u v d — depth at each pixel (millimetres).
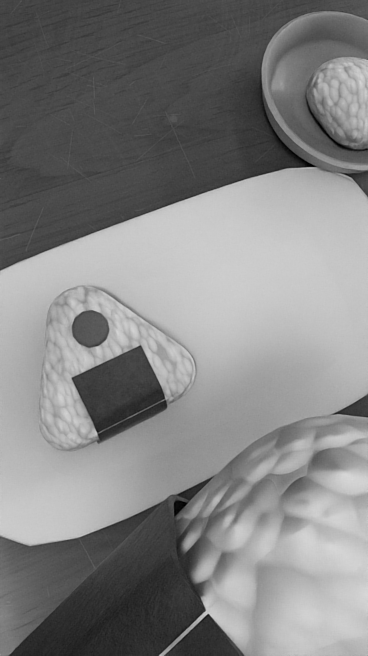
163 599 58
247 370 388
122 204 392
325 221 424
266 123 439
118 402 324
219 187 417
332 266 420
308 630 55
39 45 394
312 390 396
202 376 377
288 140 407
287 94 434
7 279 344
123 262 373
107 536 346
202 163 417
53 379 318
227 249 400
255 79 444
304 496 60
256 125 436
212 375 380
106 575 68
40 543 318
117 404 324
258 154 432
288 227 417
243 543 59
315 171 425
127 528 351
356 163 412
